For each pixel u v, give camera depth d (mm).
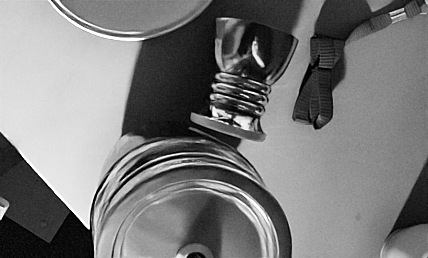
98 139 279
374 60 231
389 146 233
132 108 272
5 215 1275
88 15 256
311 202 250
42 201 1242
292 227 255
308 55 242
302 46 242
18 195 1257
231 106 218
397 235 222
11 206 1266
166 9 246
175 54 262
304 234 253
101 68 274
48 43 280
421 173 229
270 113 252
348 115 239
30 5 280
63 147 285
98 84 275
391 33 226
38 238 1271
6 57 288
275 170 254
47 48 280
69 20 255
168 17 244
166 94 266
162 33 243
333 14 235
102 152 280
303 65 243
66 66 279
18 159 1099
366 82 234
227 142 260
